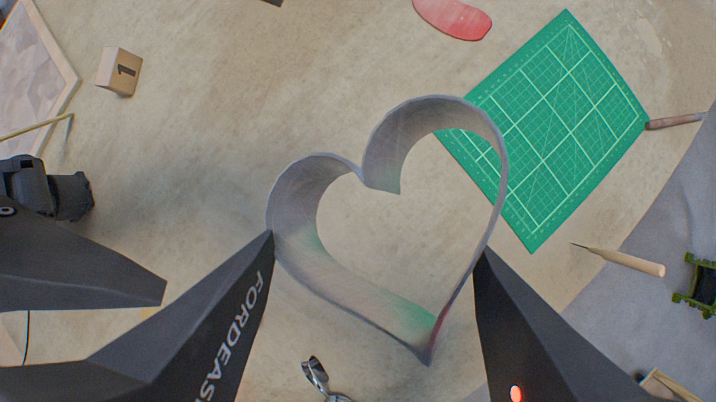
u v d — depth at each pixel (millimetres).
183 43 351
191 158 355
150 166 360
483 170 332
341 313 351
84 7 360
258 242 88
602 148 321
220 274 74
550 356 52
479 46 329
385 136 91
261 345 359
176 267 362
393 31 335
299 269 99
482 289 85
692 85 307
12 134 256
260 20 344
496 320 76
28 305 53
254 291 82
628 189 323
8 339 403
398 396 351
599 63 316
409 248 344
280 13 342
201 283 70
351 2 336
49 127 360
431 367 347
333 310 352
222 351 68
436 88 335
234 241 356
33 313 390
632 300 1071
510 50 327
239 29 346
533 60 322
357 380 354
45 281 54
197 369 58
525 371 60
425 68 335
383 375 351
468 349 344
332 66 341
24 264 54
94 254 72
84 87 364
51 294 55
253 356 361
